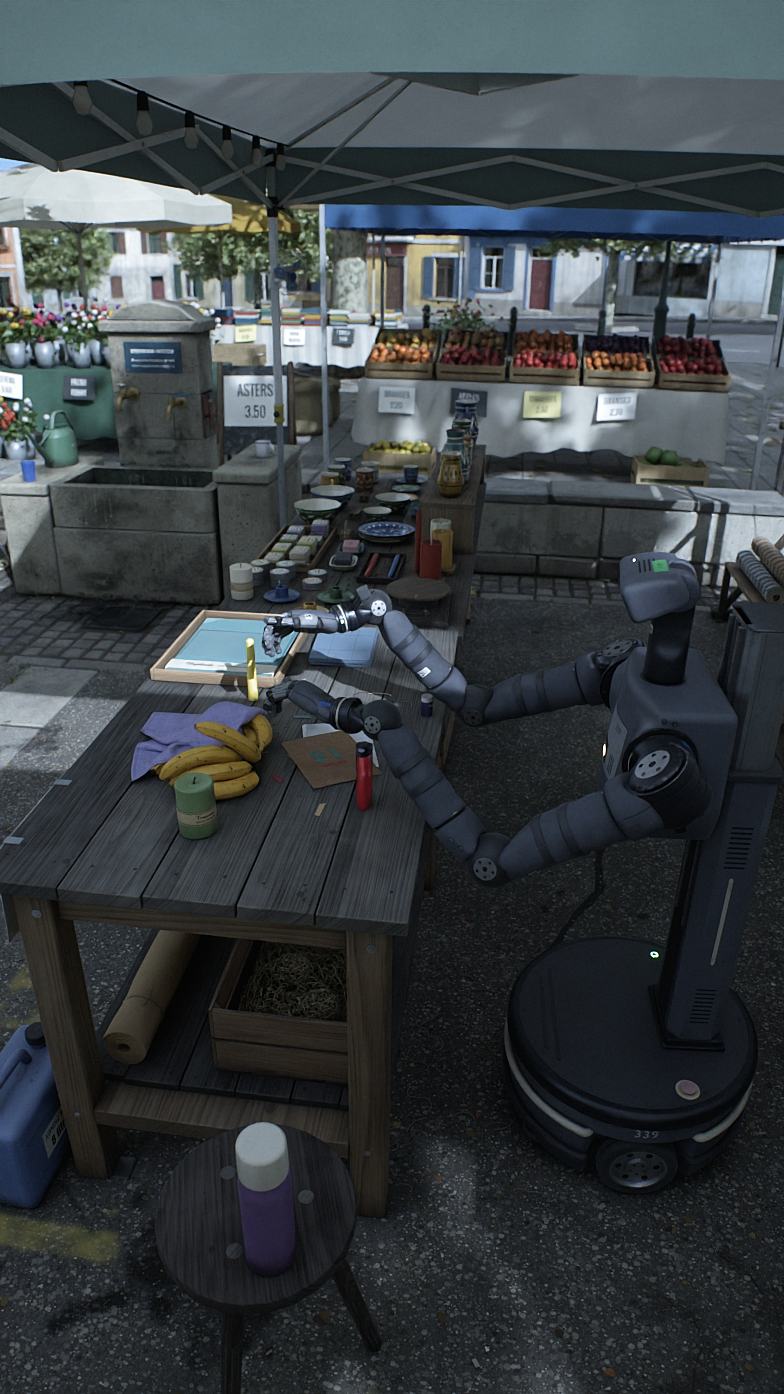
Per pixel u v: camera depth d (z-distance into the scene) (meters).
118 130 2.276
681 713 1.476
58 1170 1.866
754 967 2.446
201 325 4.727
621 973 2.060
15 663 4.170
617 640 1.851
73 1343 1.551
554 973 2.059
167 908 1.458
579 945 2.144
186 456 5.051
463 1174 1.880
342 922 1.420
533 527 5.253
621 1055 1.845
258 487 4.571
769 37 0.924
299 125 3.468
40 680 4.013
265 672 2.178
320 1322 1.599
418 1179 1.869
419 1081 2.099
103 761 1.830
